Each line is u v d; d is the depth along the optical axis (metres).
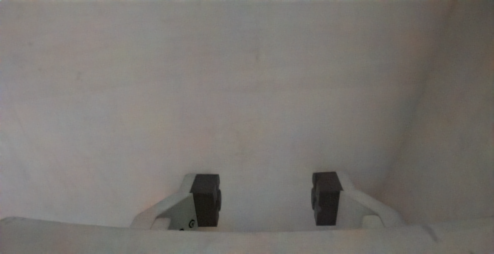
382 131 0.318
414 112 0.306
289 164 0.331
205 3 0.205
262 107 0.274
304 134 0.304
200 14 0.210
